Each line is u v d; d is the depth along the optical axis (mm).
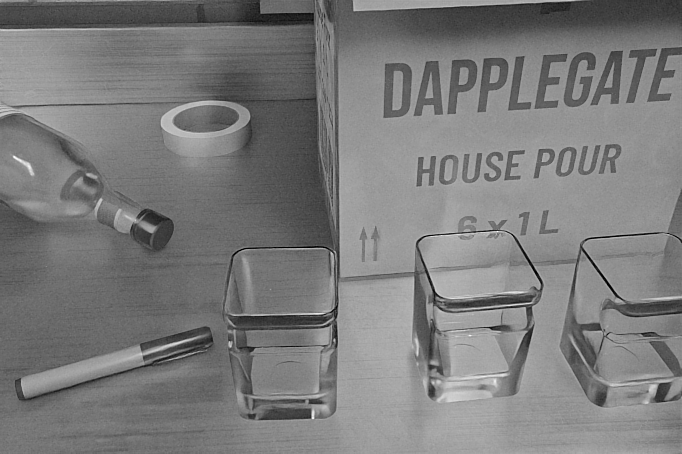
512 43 479
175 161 761
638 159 547
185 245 626
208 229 648
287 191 706
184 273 591
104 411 465
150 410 465
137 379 489
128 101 889
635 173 554
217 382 486
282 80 884
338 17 453
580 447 439
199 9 852
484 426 453
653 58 499
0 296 567
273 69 875
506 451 436
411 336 524
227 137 766
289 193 702
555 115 515
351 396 474
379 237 559
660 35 489
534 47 482
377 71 478
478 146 522
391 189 534
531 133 521
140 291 571
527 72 492
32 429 453
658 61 501
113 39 843
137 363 491
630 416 460
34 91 875
